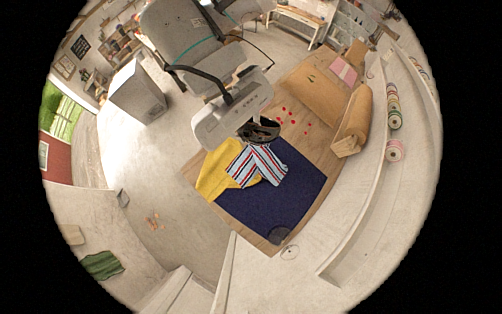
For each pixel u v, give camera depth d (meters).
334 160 0.514
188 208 1.253
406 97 0.161
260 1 0.119
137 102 1.177
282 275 0.239
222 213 0.464
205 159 0.526
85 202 0.534
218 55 0.140
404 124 0.166
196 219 1.210
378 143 0.311
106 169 1.380
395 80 0.257
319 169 0.506
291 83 0.662
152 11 0.078
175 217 1.208
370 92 0.429
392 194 0.127
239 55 0.152
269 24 2.545
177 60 0.142
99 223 0.573
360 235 0.150
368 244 0.102
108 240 0.522
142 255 0.821
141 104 1.247
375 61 0.616
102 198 0.913
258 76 0.231
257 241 0.416
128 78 0.854
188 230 1.158
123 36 1.751
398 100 0.194
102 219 0.670
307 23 1.590
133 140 1.544
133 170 1.392
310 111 0.601
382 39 0.452
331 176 0.490
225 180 0.497
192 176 0.516
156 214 1.172
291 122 0.582
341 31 1.407
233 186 0.493
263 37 2.246
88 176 1.298
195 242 1.106
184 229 1.160
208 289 0.723
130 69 0.905
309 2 1.344
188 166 0.530
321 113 0.597
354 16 0.855
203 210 1.248
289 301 0.107
